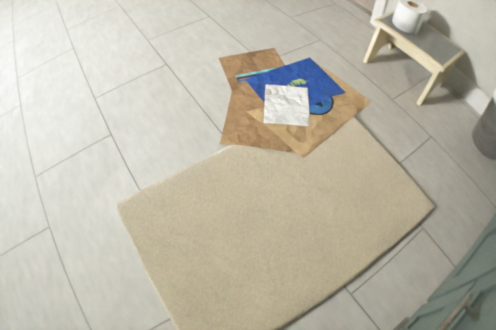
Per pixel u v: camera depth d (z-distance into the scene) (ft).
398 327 1.694
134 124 3.506
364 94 3.812
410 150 3.367
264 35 4.405
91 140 3.384
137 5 4.935
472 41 3.361
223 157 3.242
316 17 4.723
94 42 4.384
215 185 3.087
